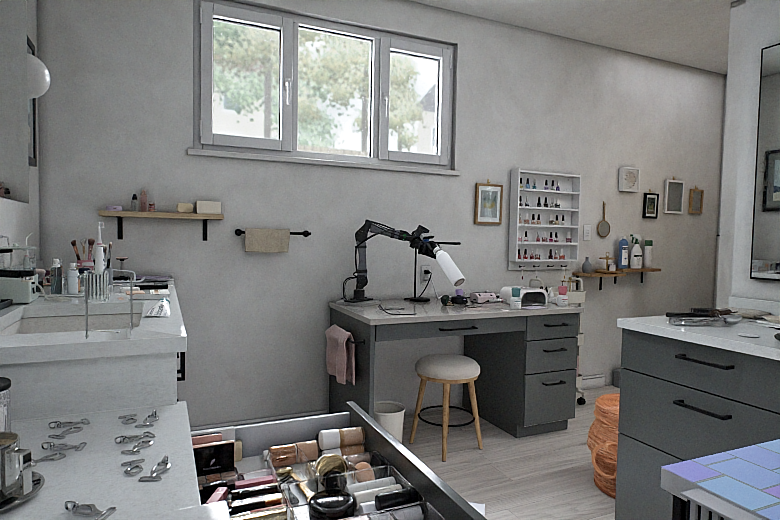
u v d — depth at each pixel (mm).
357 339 2580
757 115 1999
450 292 3339
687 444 1609
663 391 1686
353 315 2605
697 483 596
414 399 3267
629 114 3930
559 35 3606
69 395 1039
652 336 1723
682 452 1624
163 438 934
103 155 2481
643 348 1755
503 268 3506
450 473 2448
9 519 664
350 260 3039
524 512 2110
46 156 2385
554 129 3632
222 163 2711
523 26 3465
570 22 3387
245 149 2800
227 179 2726
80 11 2413
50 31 2368
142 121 2544
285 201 2860
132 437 930
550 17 3317
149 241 2584
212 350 2737
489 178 3422
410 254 3203
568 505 2172
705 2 3070
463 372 2589
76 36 2411
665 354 1679
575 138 3717
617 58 3849
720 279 3125
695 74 4219
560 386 2931
